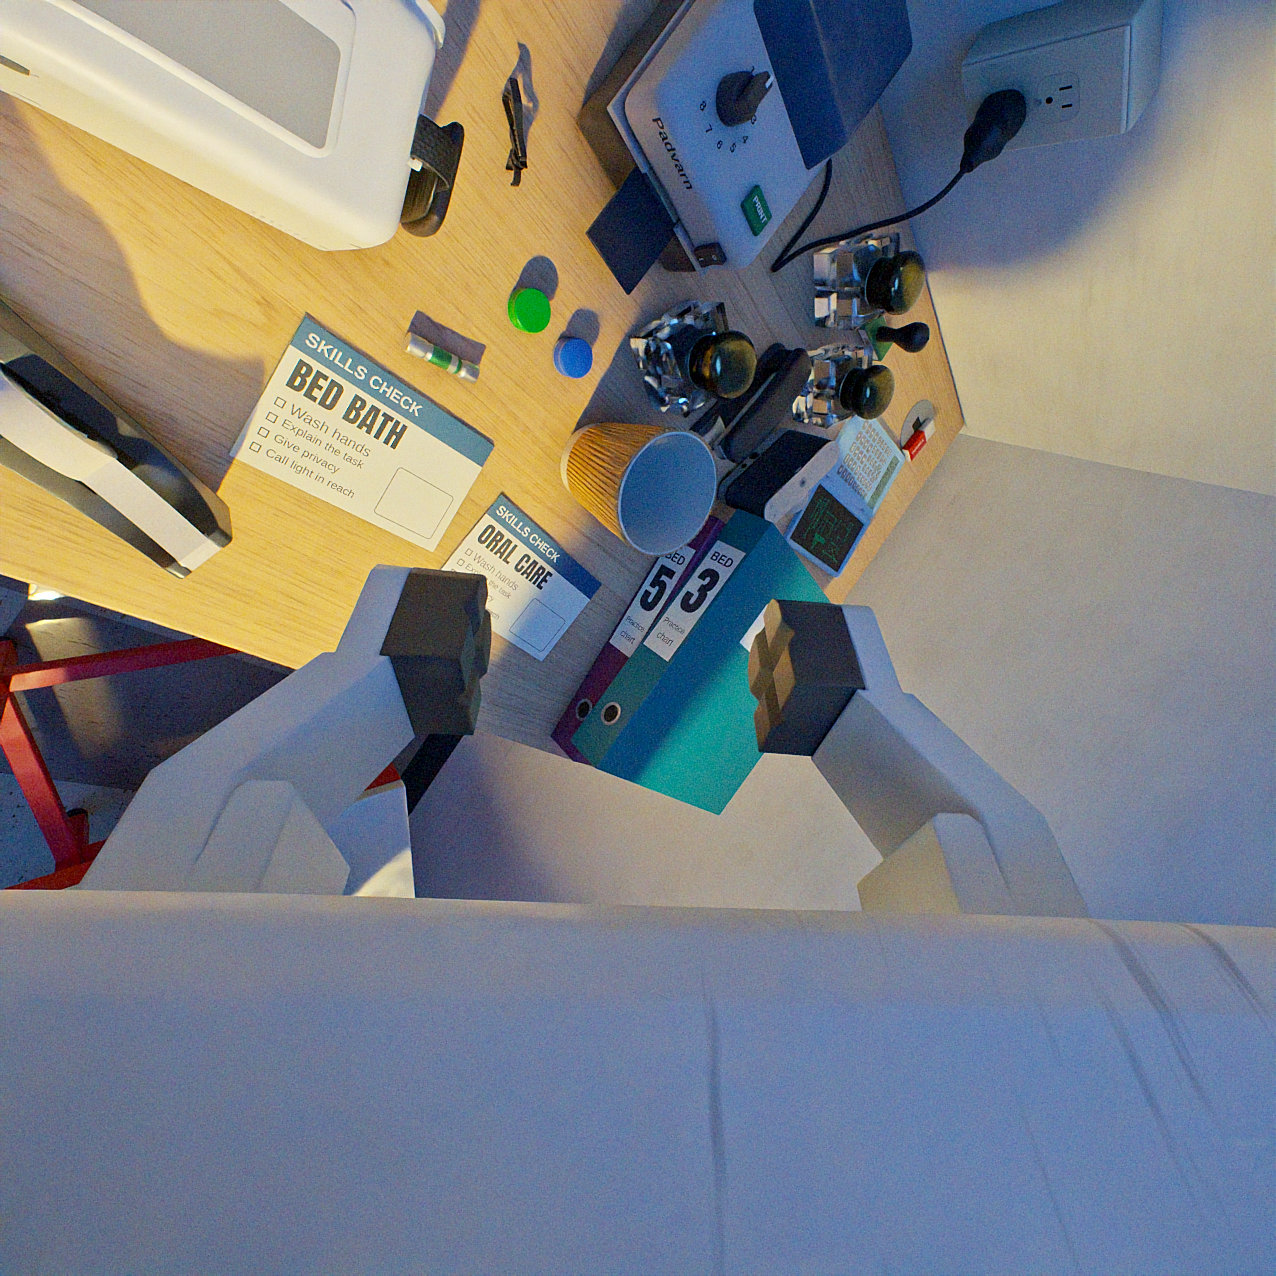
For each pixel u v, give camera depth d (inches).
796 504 25.39
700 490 20.01
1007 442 35.93
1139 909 25.08
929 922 1.98
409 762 57.42
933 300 29.59
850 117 15.92
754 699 27.53
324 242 12.68
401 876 31.03
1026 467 34.81
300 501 16.28
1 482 12.78
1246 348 22.65
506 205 16.24
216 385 14.17
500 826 48.02
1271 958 2.02
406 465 17.48
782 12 14.02
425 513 18.44
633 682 23.42
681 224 17.18
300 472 15.90
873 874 2.95
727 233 16.19
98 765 41.67
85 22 7.95
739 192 15.73
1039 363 29.06
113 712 40.83
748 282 22.16
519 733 24.92
